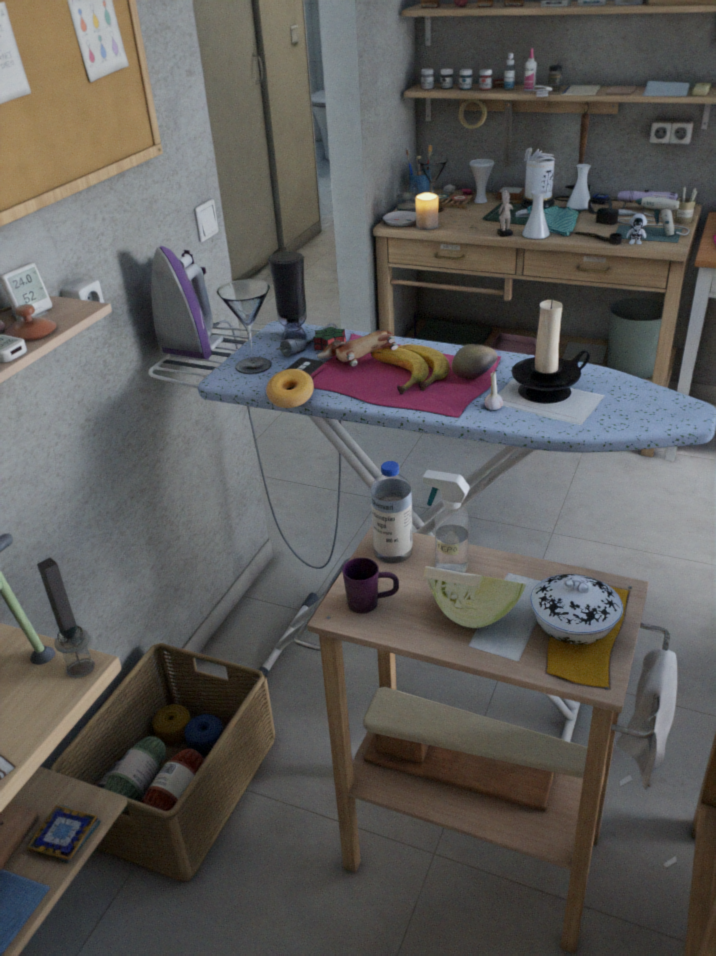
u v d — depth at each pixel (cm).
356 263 311.6
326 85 281.4
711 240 283.1
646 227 290.3
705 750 209.0
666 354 291.4
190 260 190.4
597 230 291.1
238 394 179.2
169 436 212.2
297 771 209.5
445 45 311.5
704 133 295.4
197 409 221.9
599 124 306.1
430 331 358.6
